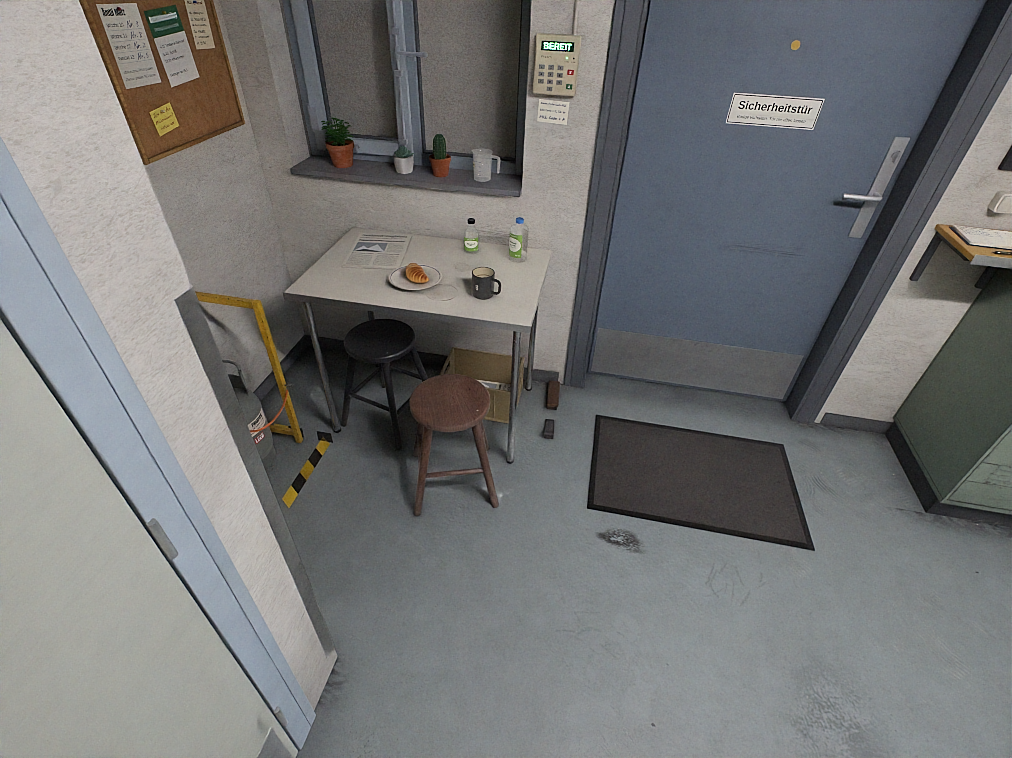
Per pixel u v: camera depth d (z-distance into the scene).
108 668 0.730
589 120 1.875
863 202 1.950
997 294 1.874
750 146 1.913
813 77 1.749
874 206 1.944
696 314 2.375
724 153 1.945
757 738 1.462
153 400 0.747
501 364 2.532
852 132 1.822
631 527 1.993
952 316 2.040
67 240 0.591
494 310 1.801
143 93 1.625
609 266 2.318
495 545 1.917
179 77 1.748
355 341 2.131
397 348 2.100
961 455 1.928
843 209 1.979
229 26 1.930
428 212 2.224
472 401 1.866
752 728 1.481
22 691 0.611
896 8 1.601
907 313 2.069
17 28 0.512
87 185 0.605
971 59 1.588
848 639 1.684
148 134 1.664
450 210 2.198
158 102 1.683
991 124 1.645
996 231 1.778
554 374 2.616
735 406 2.553
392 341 2.140
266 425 1.982
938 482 2.024
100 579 0.694
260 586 1.105
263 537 1.088
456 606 1.734
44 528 0.607
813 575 1.857
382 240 2.197
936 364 2.136
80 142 0.589
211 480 0.898
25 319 0.548
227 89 1.971
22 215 0.530
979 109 1.619
